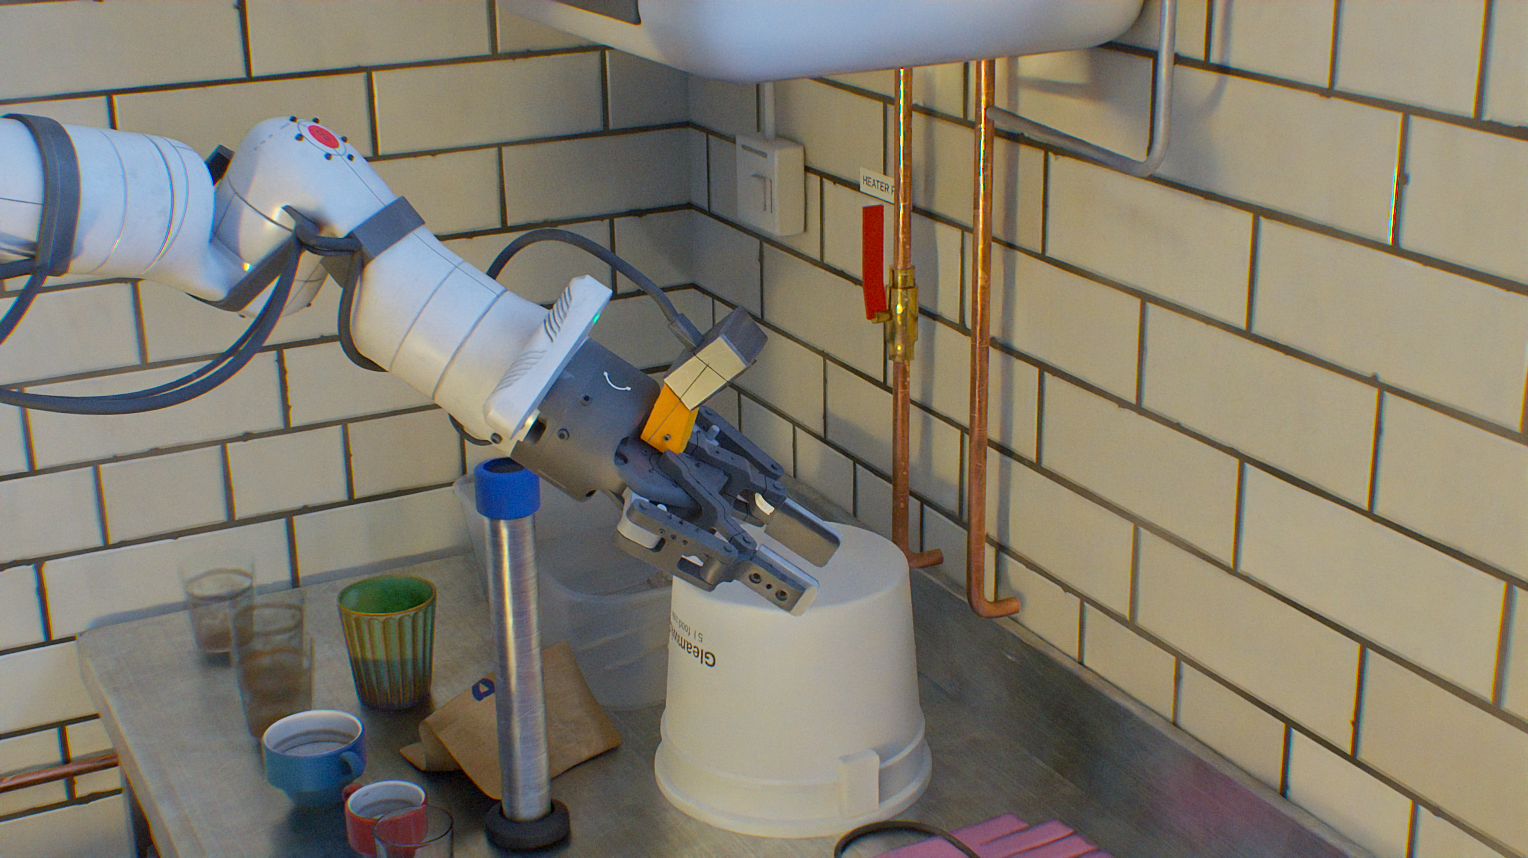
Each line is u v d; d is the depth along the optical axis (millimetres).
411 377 1047
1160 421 1508
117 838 2093
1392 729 1339
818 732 1583
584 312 1004
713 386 1019
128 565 2016
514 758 1574
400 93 2005
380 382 2082
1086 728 1636
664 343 2220
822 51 1305
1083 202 1549
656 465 1047
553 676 1730
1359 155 1279
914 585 1851
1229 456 1443
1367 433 1314
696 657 1603
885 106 1788
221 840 1607
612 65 2099
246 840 1606
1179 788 1535
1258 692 1457
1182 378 1476
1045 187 1590
